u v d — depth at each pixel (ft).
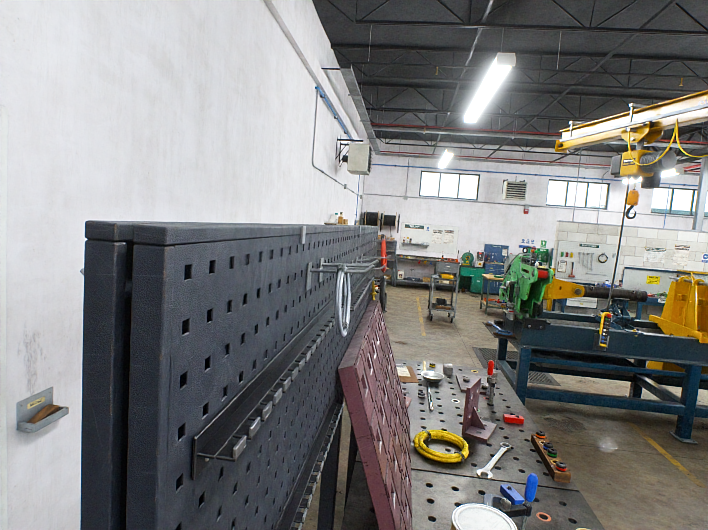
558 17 17.011
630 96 25.612
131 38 7.105
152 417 0.911
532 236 43.862
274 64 14.290
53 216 5.853
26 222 5.436
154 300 0.889
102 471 0.936
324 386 3.140
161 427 0.919
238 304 1.309
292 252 1.895
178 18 8.424
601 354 14.009
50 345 5.993
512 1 16.168
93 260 0.898
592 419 15.015
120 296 0.917
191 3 8.844
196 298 1.033
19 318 5.455
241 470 1.468
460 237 44.716
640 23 16.826
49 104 5.618
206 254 1.066
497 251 44.294
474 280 42.973
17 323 5.431
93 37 6.270
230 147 11.420
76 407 6.597
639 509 10.065
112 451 0.934
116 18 6.707
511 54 14.330
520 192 41.683
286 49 15.421
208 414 1.159
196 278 1.024
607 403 14.083
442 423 7.413
